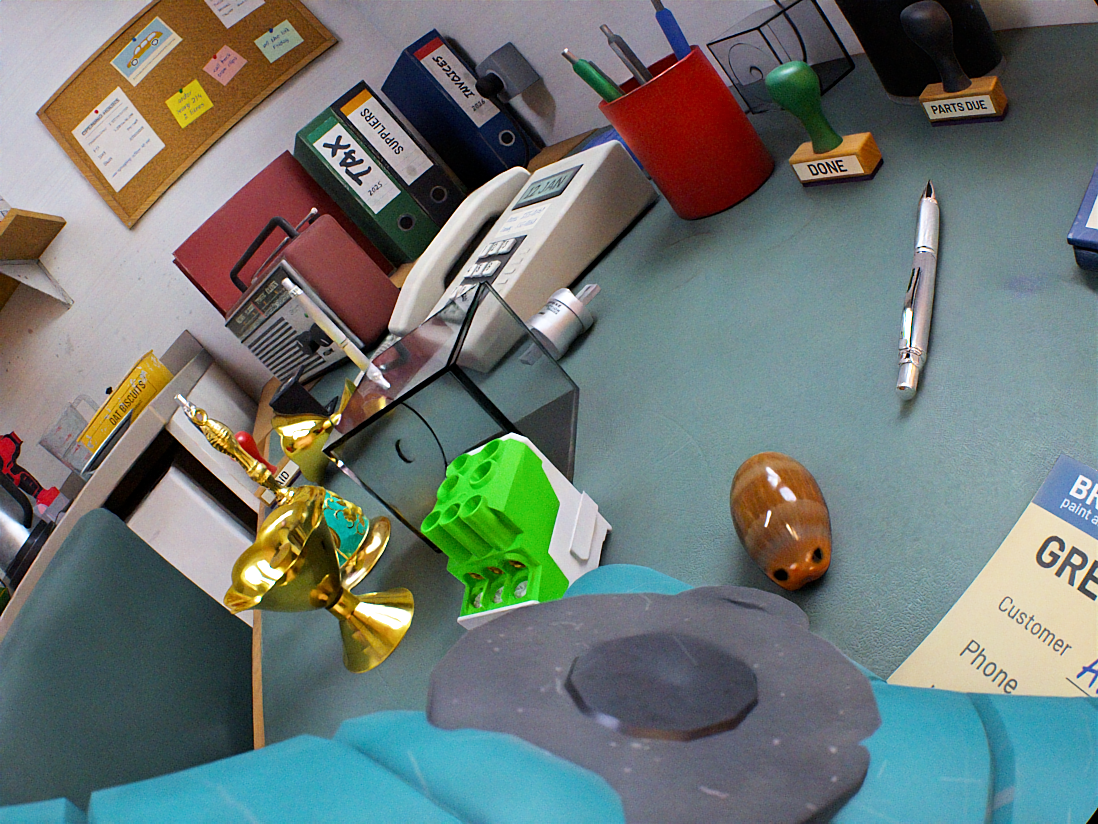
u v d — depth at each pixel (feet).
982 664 0.324
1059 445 0.388
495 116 3.466
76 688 0.727
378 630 0.858
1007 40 0.889
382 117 3.232
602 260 1.453
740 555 0.583
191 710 0.963
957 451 0.475
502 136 3.511
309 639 1.032
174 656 1.059
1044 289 0.496
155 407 2.362
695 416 0.796
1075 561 0.312
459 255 1.784
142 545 1.279
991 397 0.480
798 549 0.484
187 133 3.603
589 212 1.422
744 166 1.148
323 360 2.599
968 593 0.373
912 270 0.624
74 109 3.182
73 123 3.210
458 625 0.796
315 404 2.060
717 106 1.095
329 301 2.289
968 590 0.375
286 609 0.788
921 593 0.412
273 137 3.883
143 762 0.731
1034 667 0.289
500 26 2.854
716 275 1.032
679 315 1.017
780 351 0.769
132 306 3.766
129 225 3.585
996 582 0.359
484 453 0.676
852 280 0.763
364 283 2.393
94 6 3.006
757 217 1.088
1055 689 0.264
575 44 2.559
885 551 0.467
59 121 3.154
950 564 0.409
